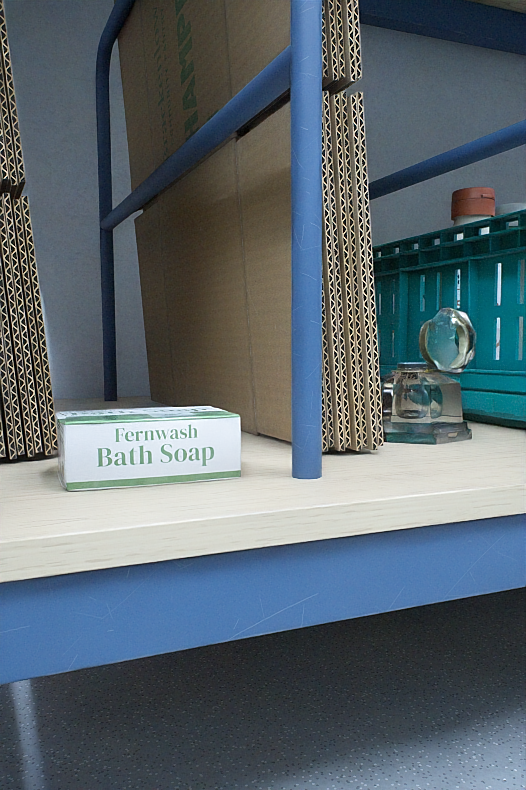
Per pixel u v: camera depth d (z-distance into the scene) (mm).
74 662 267
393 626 625
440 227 1142
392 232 1107
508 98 1177
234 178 508
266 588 297
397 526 315
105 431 331
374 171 1086
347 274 417
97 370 940
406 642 592
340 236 416
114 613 271
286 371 462
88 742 448
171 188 655
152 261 747
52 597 262
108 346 845
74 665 267
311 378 351
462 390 600
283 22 412
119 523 271
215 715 478
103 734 457
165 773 415
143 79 700
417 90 1106
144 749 439
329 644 589
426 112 1115
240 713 481
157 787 402
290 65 347
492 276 574
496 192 1181
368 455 429
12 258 402
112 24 738
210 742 446
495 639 597
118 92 925
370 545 316
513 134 480
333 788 400
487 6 1066
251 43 456
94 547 261
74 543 258
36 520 276
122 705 493
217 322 576
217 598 288
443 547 332
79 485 330
